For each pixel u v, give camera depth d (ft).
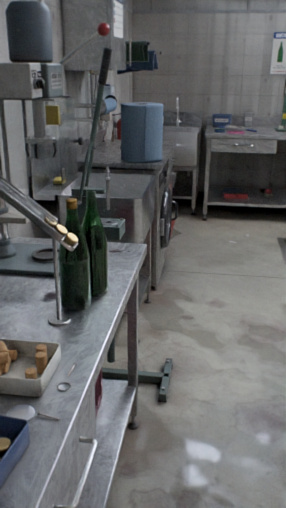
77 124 11.355
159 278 12.212
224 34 17.155
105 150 12.241
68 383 3.567
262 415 7.563
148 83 18.081
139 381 8.346
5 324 4.382
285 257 13.811
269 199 17.144
